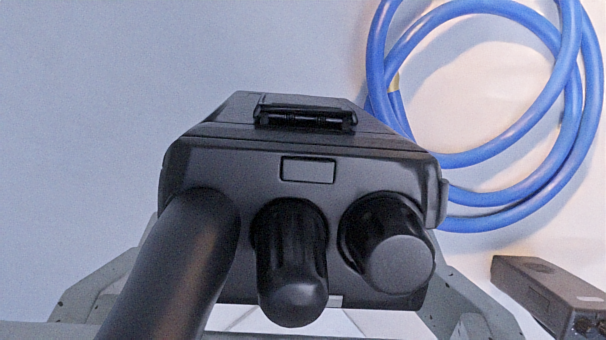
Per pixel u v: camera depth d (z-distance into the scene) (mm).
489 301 107
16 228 398
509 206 457
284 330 444
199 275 57
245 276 89
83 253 411
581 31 395
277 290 63
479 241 461
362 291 92
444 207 90
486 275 471
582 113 446
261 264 70
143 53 382
